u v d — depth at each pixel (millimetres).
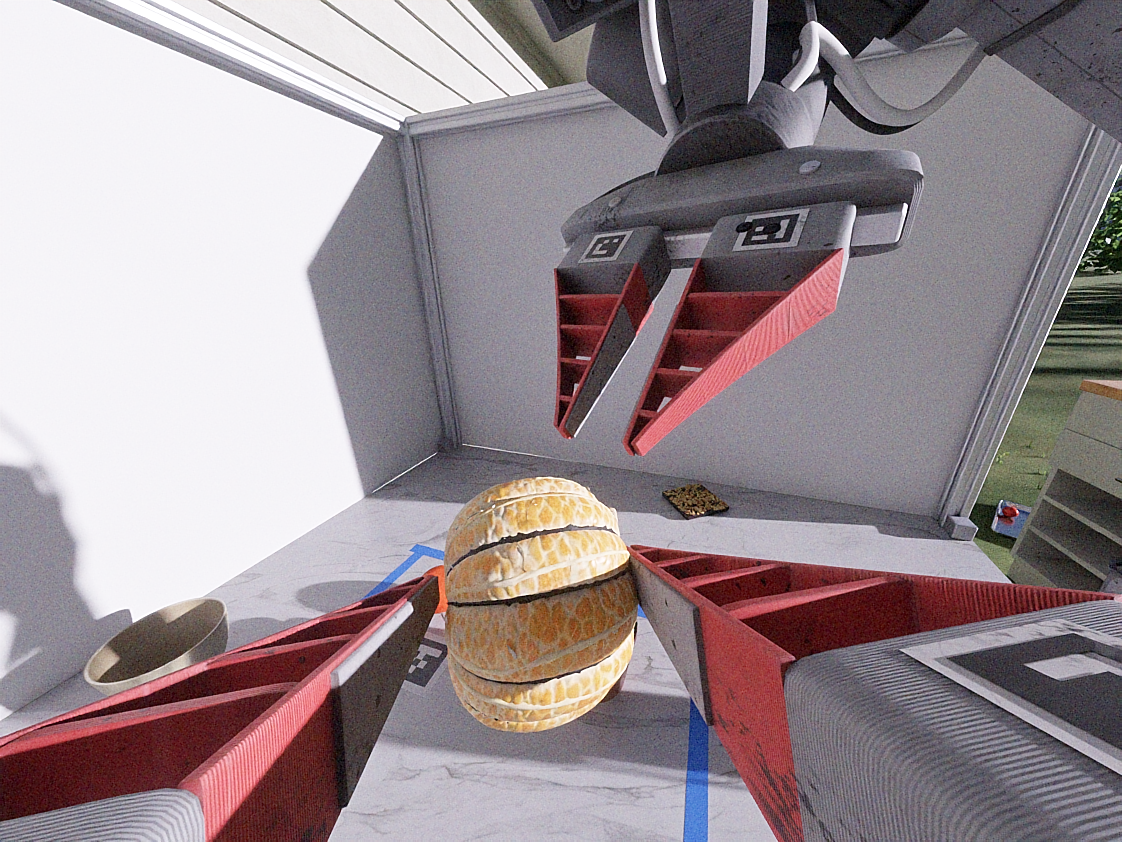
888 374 621
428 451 925
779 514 686
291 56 789
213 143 489
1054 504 1549
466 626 73
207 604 439
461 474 847
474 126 702
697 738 358
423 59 1100
